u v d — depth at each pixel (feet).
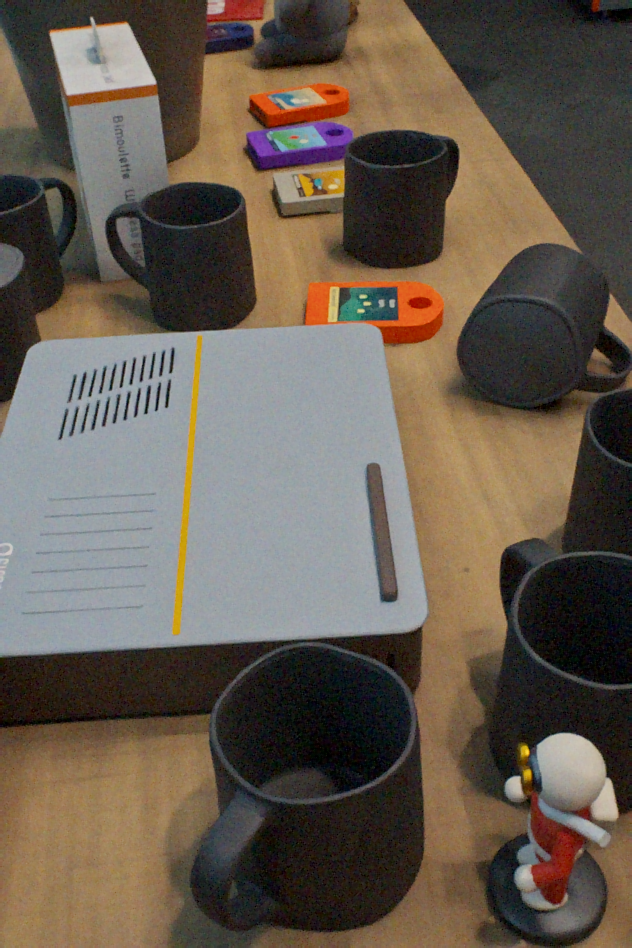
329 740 1.693
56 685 1.779
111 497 2.028
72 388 2.387
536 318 2.361
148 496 2.026
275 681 1.580
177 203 2.889
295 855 1.420
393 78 4.331
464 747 1.773
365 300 2.836
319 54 4.457
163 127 3.643
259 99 4.050
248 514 1.975
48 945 1.533
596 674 1.843
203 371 2.357
